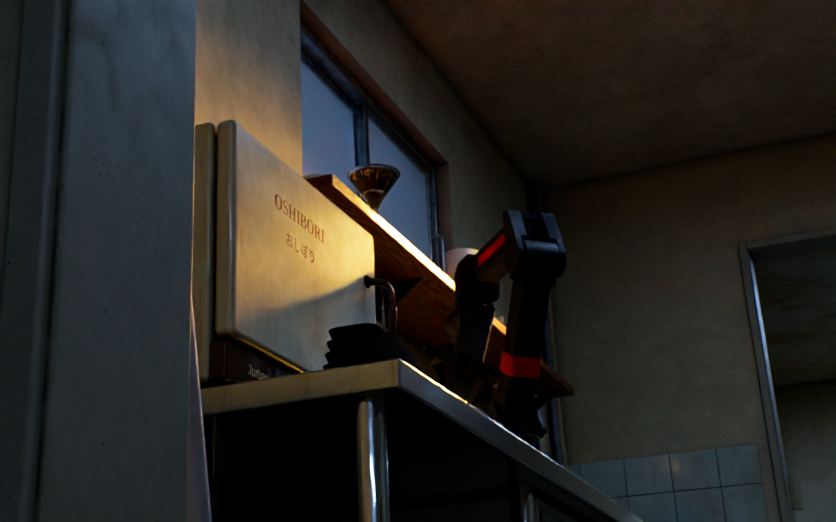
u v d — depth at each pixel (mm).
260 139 2614
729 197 4484
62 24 698
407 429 1534
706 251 4450
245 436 1532
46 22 697
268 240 1627
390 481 1824
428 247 3678
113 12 742
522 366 2075
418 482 1839
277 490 1848
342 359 1429
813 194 4376
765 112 4256
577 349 4508
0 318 641
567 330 4546
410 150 3657
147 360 708
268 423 1477
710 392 4282
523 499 1864
